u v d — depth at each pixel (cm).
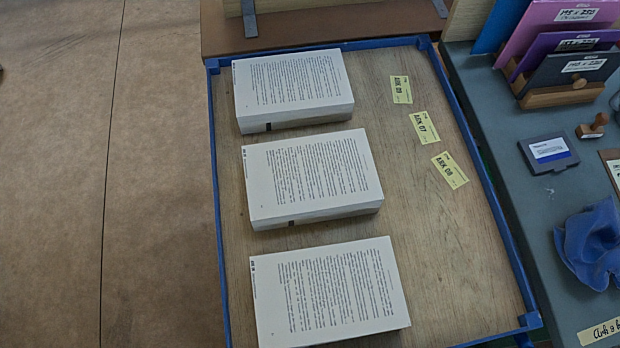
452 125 80.7
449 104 83.2
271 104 75.3
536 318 60.3
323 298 58.8
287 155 70.2
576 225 65.3
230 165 75.9
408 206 72.3
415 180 74.7
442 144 78.5
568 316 62.6
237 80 78.0
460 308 63.7
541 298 66.2
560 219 71.0
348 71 87.0
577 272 62.4
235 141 78.4
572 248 63.3
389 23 100.0
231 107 82.3
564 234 67.7
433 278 66.1
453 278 66.1
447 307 63.8
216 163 75.8
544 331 72.0
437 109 82.5
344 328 56.8
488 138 79.3
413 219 71.1
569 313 62.8
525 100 81.0
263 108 74.9
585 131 77.6
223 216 71.1
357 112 81.9
